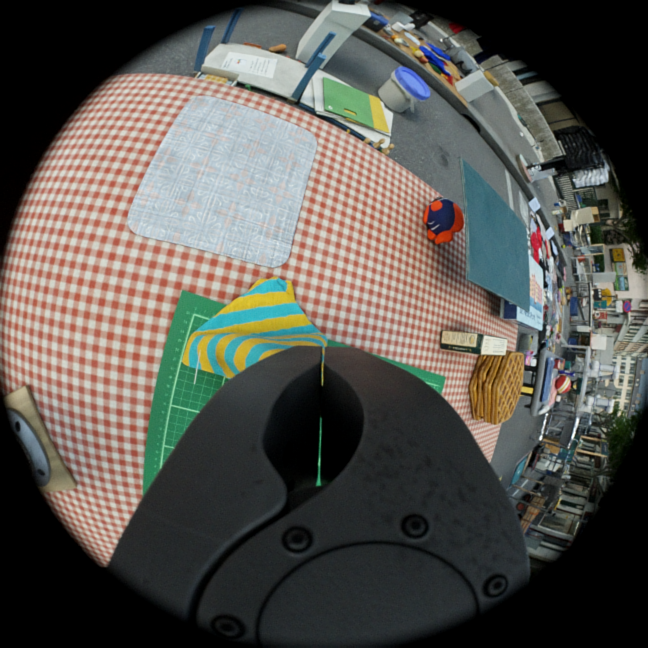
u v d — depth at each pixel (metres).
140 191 0.194
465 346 0.369
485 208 0.272
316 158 0.292
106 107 0.144
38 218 0.130
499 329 0.550
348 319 0.324
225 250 0.245
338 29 0.709
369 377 0.070
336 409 0.078
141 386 0.209
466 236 0.248
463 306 0.456
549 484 4.471
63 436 0.156
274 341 0.180
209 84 0.210
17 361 0.124
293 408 0.070
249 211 0.254
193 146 0.215
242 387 0.061
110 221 0.183
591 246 5.341
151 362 0.214
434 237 0.381
